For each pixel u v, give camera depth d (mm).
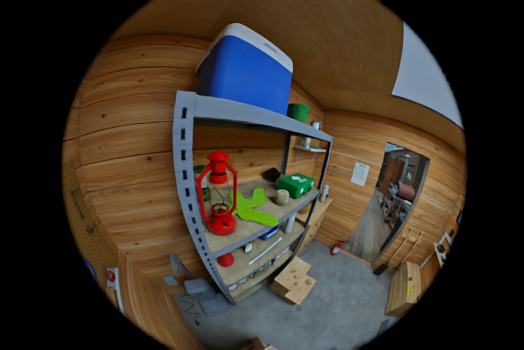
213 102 185
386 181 3893
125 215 284
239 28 175
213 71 225
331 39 253
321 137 576
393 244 717
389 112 673
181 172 180
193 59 346
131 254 268
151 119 335
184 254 607
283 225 1000
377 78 357
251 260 617
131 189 320
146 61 177
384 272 654
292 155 1190
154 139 376
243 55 238
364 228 1938
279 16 186
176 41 220
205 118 460
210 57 240
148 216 403
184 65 333
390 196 2648
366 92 602
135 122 276
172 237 528
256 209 550
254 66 280
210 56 241
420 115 283
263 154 901
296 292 745
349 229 1352
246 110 239
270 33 312
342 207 1458
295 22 210
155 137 377
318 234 1779
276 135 939
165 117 384
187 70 358
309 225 1020
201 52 350
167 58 250
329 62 455
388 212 1921
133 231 317
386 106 610
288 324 415
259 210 545
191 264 662
